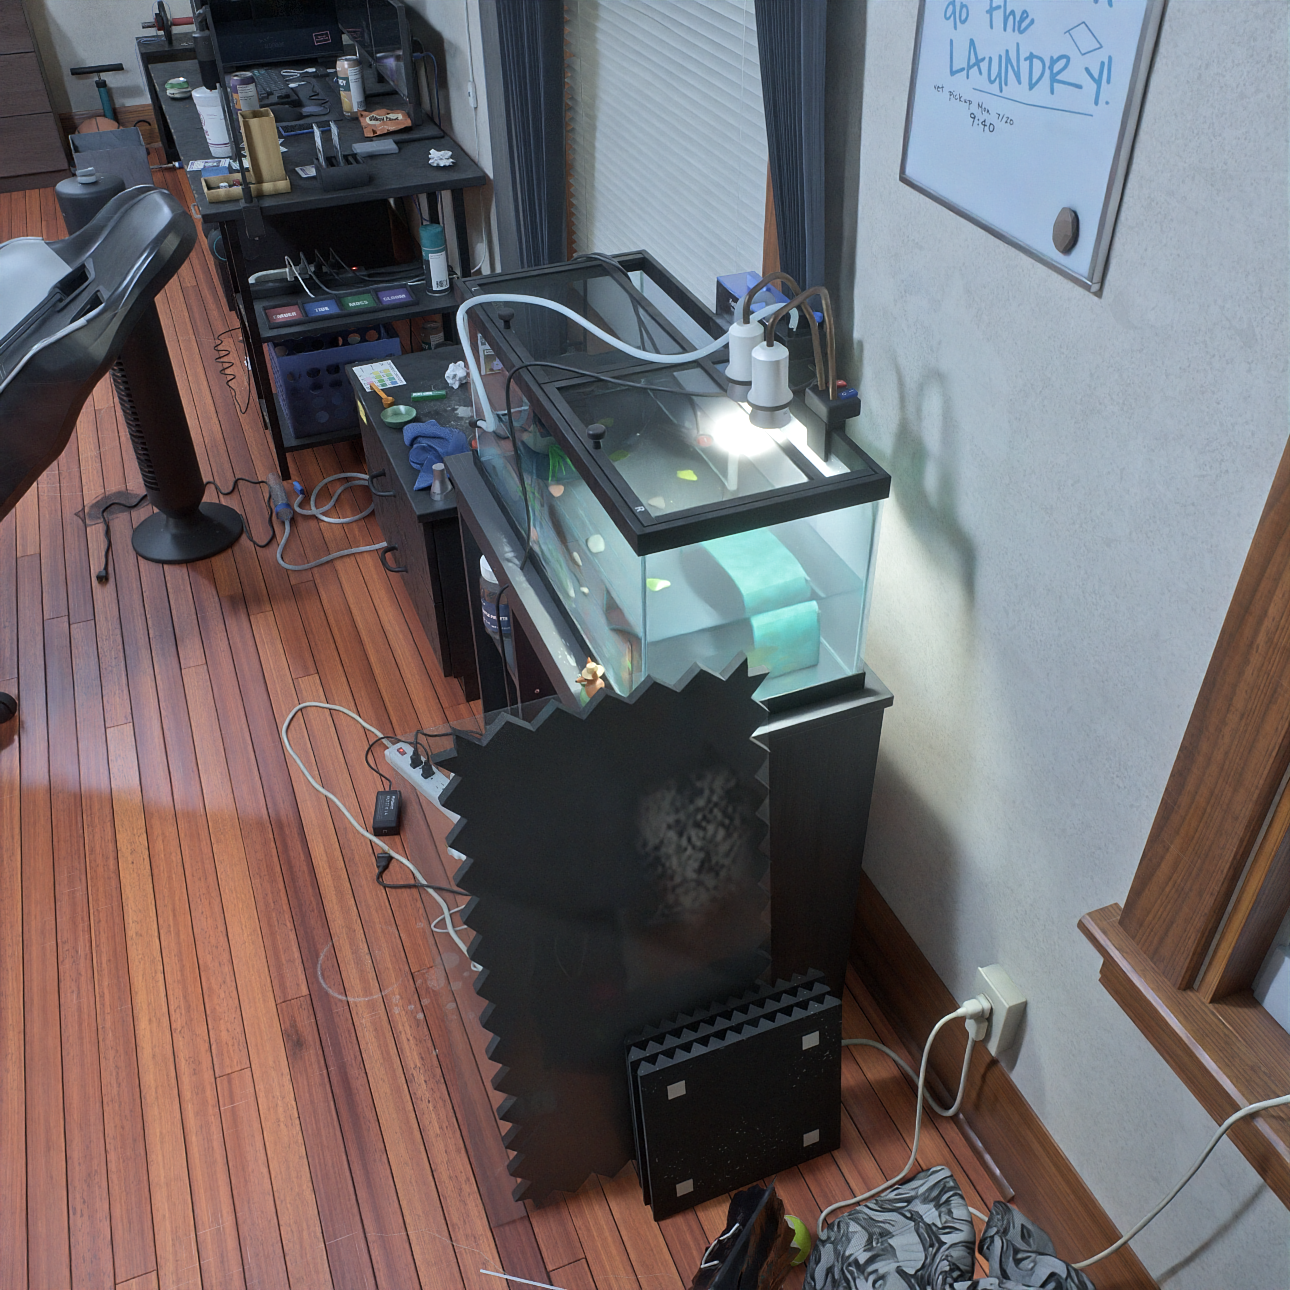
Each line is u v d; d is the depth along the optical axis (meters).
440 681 2.781
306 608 2.999
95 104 5.642
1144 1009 1.418
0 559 3.176
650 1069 1.673
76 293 2.374
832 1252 1.513
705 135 2.035
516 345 1.736
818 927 1.919
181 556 3.151
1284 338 1.036
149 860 2.380
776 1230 1.551
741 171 1.914
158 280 2.255
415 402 2.747
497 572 1.996
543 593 1.829
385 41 3.340
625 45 2.254
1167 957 1.352
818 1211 1.831
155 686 2.779
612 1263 1.775
